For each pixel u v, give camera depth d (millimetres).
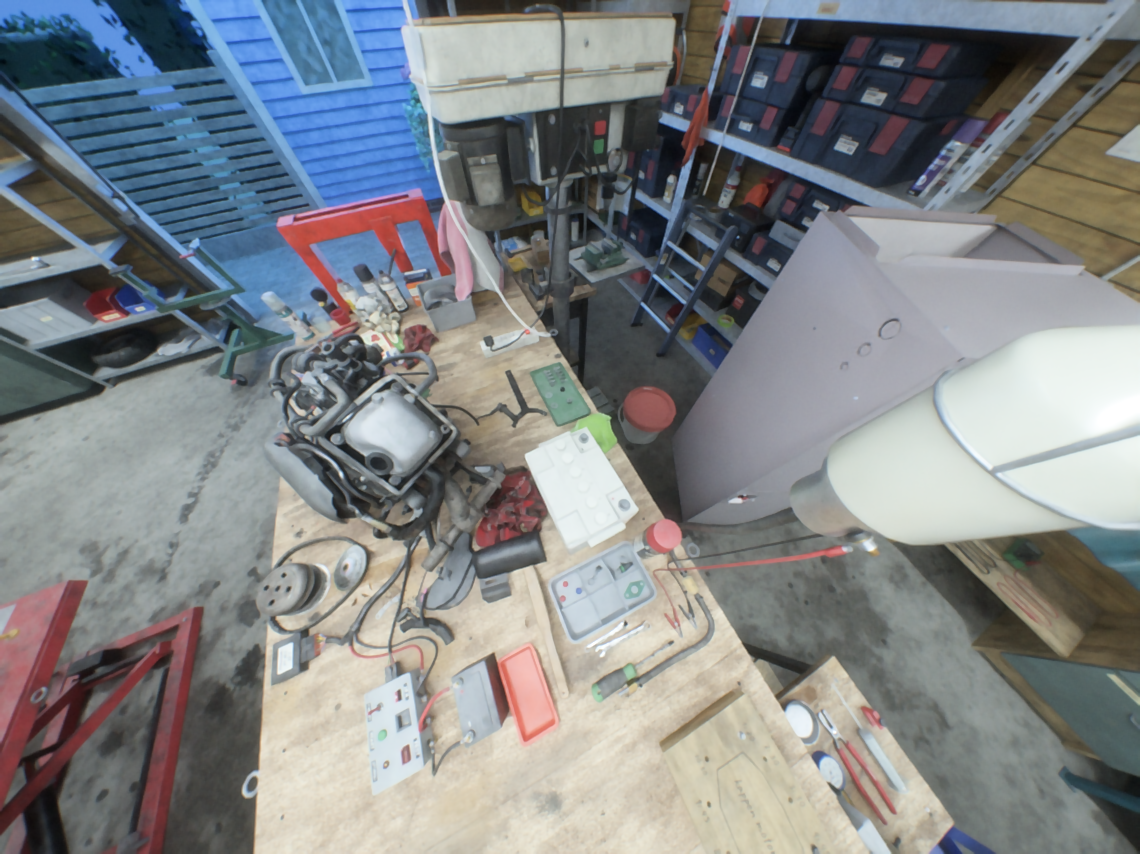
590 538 555
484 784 483
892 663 1195
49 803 872
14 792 991
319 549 699
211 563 1446
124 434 1896
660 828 453
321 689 554
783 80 1071
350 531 723
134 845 856
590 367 2164
